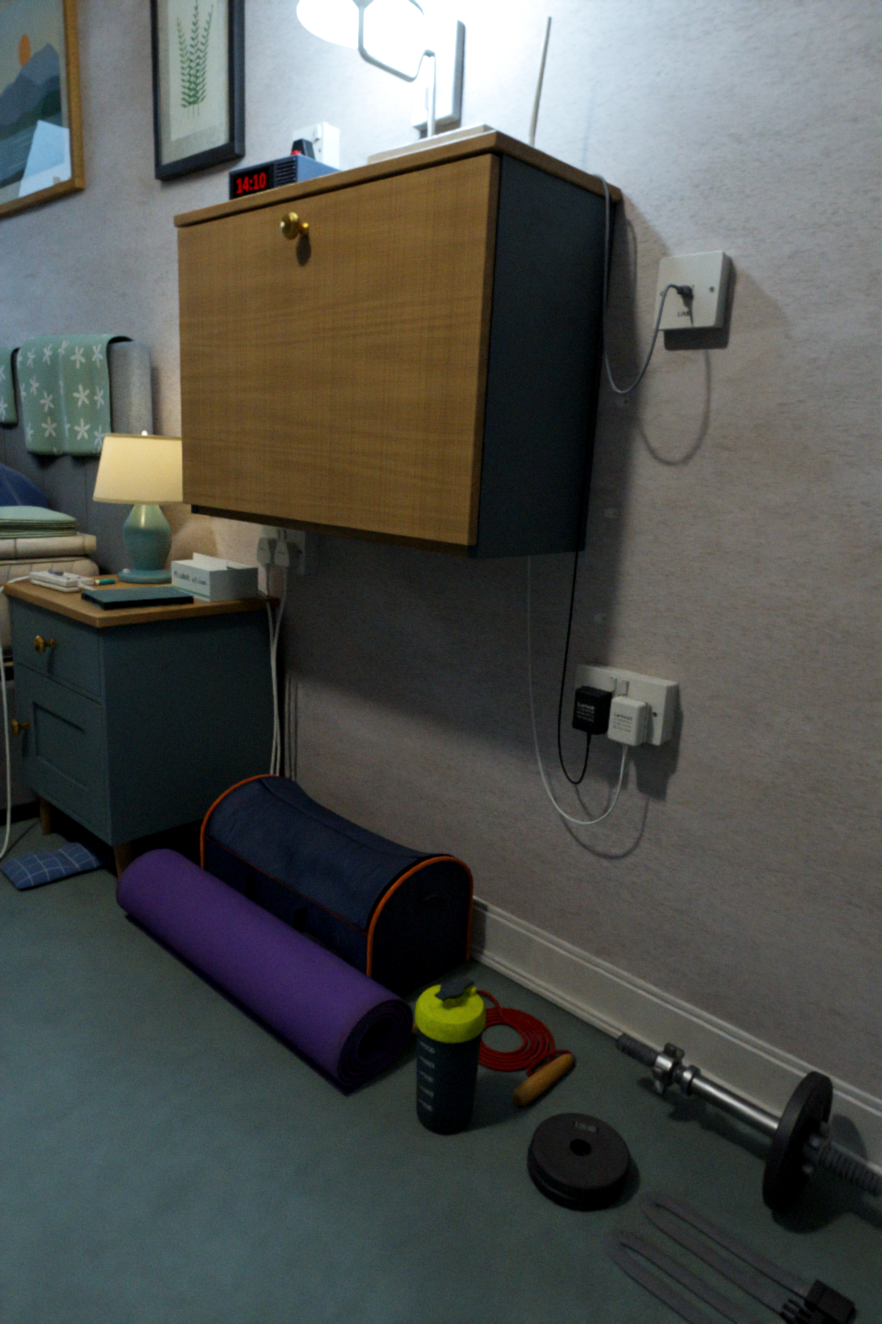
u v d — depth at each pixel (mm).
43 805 1849
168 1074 1192
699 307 1065
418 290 1067
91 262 2116
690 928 1228
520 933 1435
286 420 1280
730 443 1088
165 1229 959
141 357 1896
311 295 1203
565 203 1071
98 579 1833
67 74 2021
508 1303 897
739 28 1011
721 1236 984
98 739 1554
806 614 1054
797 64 974
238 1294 891
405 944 1354
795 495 1043
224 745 1717
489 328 1021
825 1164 998
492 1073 1228
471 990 1116
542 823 1388
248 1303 882
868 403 973
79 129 2052
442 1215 996
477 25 1257
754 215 1029
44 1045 1236
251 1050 1248
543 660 1340
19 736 1815
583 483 1209
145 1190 1008
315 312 1202
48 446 2175
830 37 947
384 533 1200
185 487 1495
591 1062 1261
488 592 1396
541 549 1182
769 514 1068
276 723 1739
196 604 1617
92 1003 1332
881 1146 1069
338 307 1169
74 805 1670
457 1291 907
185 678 1621
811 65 964
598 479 1227
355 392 1170
